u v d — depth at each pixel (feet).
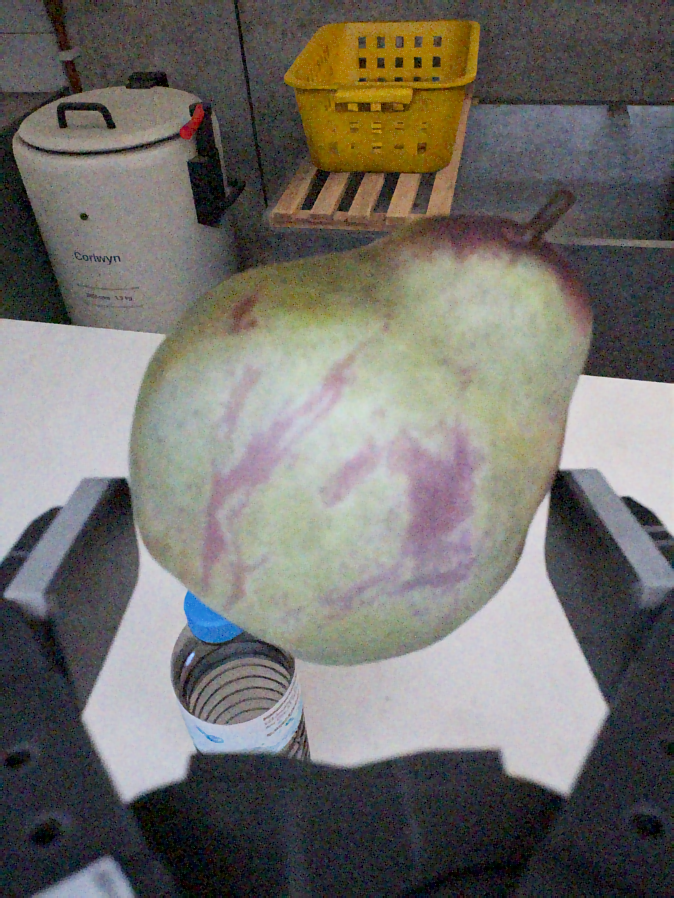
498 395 0.352
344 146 3.045
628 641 0.326
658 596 0.316
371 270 0.362
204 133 3.595
